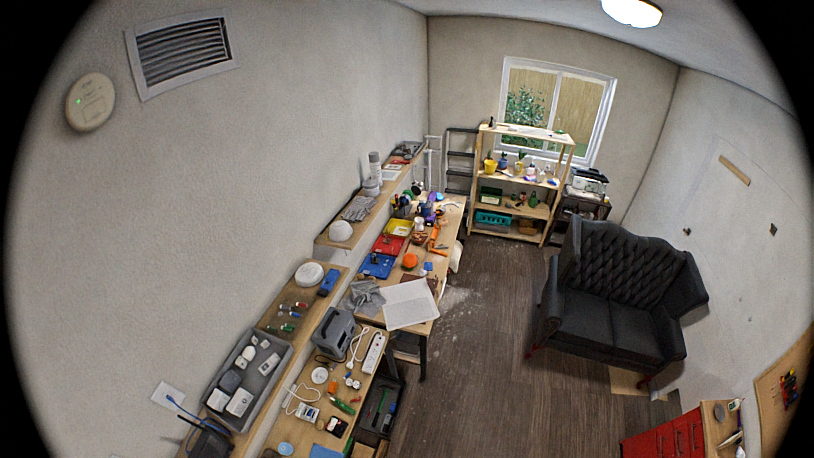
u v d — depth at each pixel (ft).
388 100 5.336
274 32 2.042
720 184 3.585
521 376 6.252
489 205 9.557
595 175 7.577
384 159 5.867
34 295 0.484
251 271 2.708
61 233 0.714
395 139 6.263
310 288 3.295
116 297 1.215
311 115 3.118
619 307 5.744
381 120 5.243
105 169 0.985
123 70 0.831
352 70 3.707
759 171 2.182
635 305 5.883
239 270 2.526
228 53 1.708
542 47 6.010
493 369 6.468
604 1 1.959
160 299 1.628
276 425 3.305
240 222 2.432
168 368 1.701
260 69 2.092
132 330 1.357
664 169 6.090
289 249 3.323
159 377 1.594
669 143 5.695
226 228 2.265
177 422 1.729
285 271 3.315
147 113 1.182
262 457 2.767
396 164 5.755
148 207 1.418
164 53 1.192
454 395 6.033
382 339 4.331
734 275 3.090
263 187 2.649
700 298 3.832
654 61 4.712
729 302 3.149
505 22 5.834
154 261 1.544
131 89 0.969
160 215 1.540
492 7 4.528
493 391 6.031
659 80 5.028
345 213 4.165
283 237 3.161
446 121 8.778
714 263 3.812
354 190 4.795
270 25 1.948
